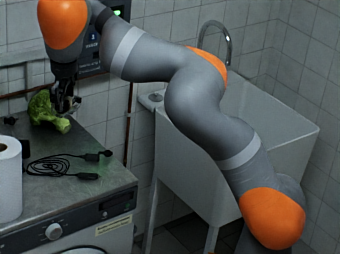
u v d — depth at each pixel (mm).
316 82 3195
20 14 2391
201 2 2920
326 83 3148
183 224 3566
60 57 1775
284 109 3011
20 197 2002
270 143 3126
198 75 1646
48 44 1756
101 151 2328
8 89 2518
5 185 1925
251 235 1928
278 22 3297
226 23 3084
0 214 1975
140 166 3201
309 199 3433
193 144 2693
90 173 2213
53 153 2320
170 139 2826
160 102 2910
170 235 3481
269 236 1755
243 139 1711
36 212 2052
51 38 1728
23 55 2440
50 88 1833
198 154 2685
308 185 3413
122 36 1670
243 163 1727
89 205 2153
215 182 2646
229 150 1707
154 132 3144
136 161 3165
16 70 2497
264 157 1752
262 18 3224
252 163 1731
